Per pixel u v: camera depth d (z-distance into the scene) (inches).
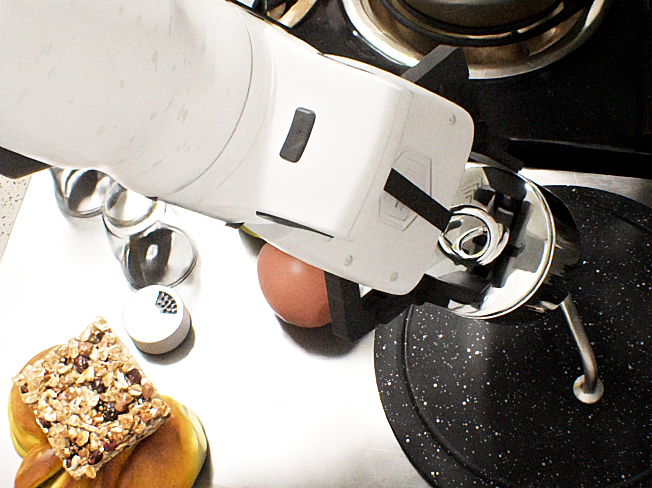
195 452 27.86
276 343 30.26
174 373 30.21
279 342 30.26
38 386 27.46
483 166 24.00
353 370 29.52
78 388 27.36
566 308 26.59
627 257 28.89
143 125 14.99
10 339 31.51
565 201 30.66
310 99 16.03
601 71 33.51
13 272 32.71
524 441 26.77
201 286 31.52
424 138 19.93
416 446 27.69
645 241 29.41
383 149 15.70
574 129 32.52
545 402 26.94
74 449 26.48
